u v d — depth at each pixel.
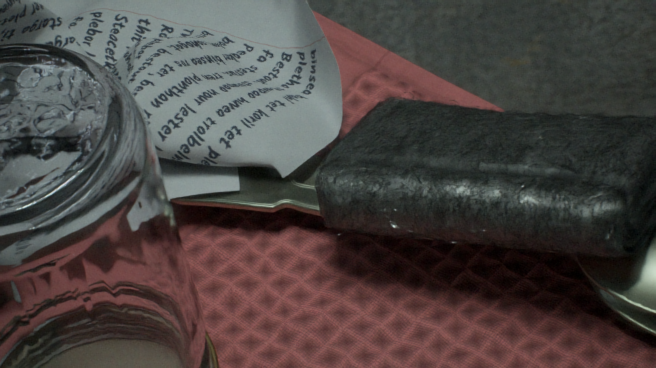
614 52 0.644
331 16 0.675
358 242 0.599
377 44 0.662
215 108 0.611
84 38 0.669
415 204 0.557
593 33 0.651
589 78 0.638
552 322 0.568
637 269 0.551
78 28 0.673
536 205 0.543
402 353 0.568
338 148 0.588
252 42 0.665
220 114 0.609
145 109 0.605
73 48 0.643
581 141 0.569
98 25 0.673
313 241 0.602
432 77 0.643
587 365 0.556
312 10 0.673
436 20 0.666
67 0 0.697
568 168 0.556
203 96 0.614
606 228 0.535
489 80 0.643
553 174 0.555
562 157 0.562
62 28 0.647
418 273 0.588
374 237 0.600
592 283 0.562
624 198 0.537
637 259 0.552
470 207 0.550
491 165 0.562
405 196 0.558
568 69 0.642
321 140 0.615
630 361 0.555
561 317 0.569
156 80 0.613
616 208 0.534
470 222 0.552
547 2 0.665
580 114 0.627
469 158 0.566
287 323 0.582
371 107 0.637
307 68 0.646
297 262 0.597
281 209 0.613
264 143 0.604
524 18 0.661
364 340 0.573
